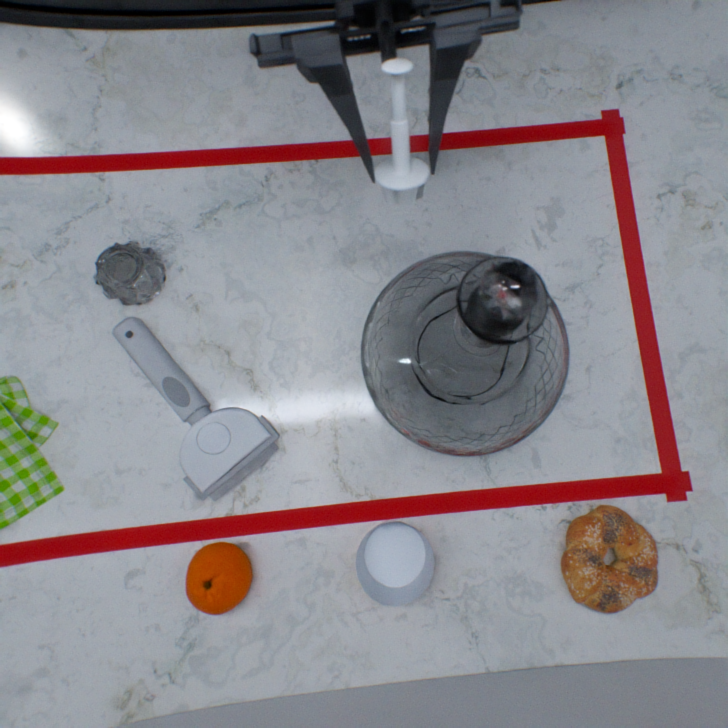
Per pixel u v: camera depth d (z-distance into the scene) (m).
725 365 0.566
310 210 0.592
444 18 0.358
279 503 0.539
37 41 0.619
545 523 0.538
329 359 0.564
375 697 0.487
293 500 0.539
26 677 0.513
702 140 0.609
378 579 0.523
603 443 0.552
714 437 0.554
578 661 0.517
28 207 0.588
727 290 0.580
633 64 0.624
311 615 0.522
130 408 0.553
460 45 0.337
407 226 0.590
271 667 0.514
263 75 0.618
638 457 0.550
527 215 0.593
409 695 0.484
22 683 0.513
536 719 0.427
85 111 0.608
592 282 0.581
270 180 0.597
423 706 0.462
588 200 0.596
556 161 0.604
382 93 0.616
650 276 0.582
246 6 0.601
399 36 0.358
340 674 0.513
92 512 0.536
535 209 0.594
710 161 0.605
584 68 0.623
